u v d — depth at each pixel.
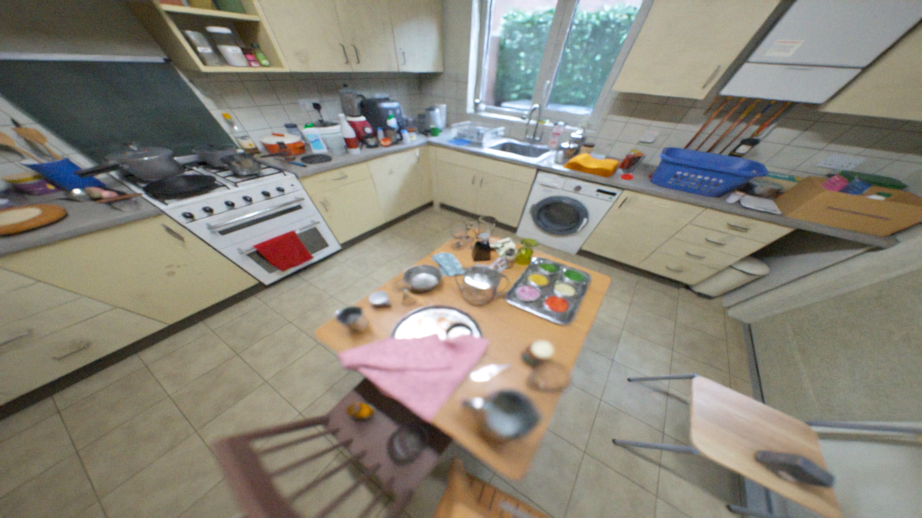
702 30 1.098
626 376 1.357
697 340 1.562
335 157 1.583
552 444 1.098
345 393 1.218
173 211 1.074
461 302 0.880
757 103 1.352
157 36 1.059
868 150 1.277
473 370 0.691
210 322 1.486
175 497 0.913
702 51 1.140
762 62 1.093
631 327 1.614
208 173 1.345
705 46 1.126
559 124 1.847
